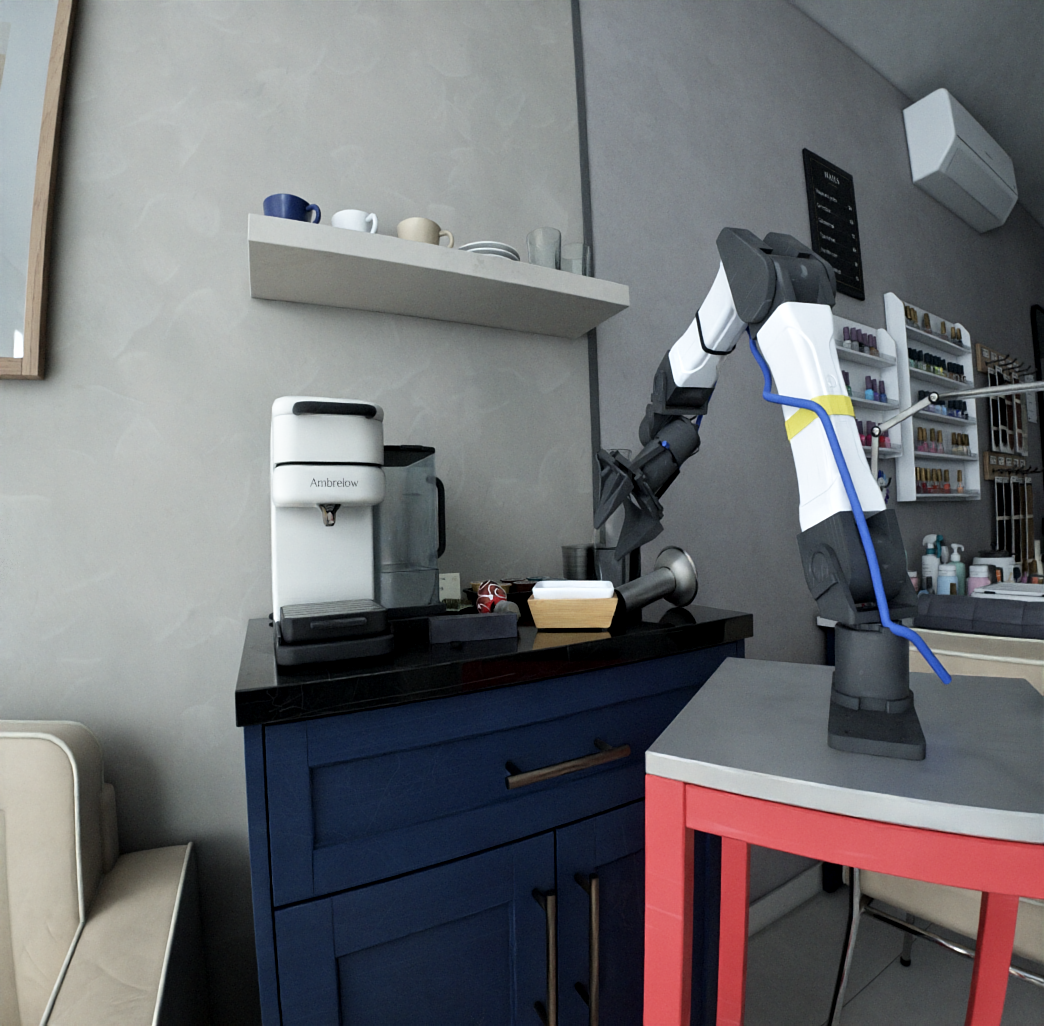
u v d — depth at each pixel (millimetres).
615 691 663
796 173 1587
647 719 692
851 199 1704
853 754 366
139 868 718
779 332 518
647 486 768
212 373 874
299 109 945
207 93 875
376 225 845
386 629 590
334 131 972
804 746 389
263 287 866
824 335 502
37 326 740
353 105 989
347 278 855
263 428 908
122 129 816
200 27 870
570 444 1176
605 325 1229
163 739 825
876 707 416
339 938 510
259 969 476
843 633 439
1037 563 1765
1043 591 1136
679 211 1348
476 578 1070
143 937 589
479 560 1074
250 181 906
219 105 884
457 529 1056
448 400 1056
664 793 395
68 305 782
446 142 1071
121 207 816
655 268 1303
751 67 1518
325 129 965
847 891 1502
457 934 571
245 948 862
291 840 495
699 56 1416
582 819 642
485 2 1122
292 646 537
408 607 702
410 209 1033
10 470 743
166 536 838
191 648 848
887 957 1223
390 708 541
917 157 1924
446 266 846
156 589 829
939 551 1640
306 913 498
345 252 777
